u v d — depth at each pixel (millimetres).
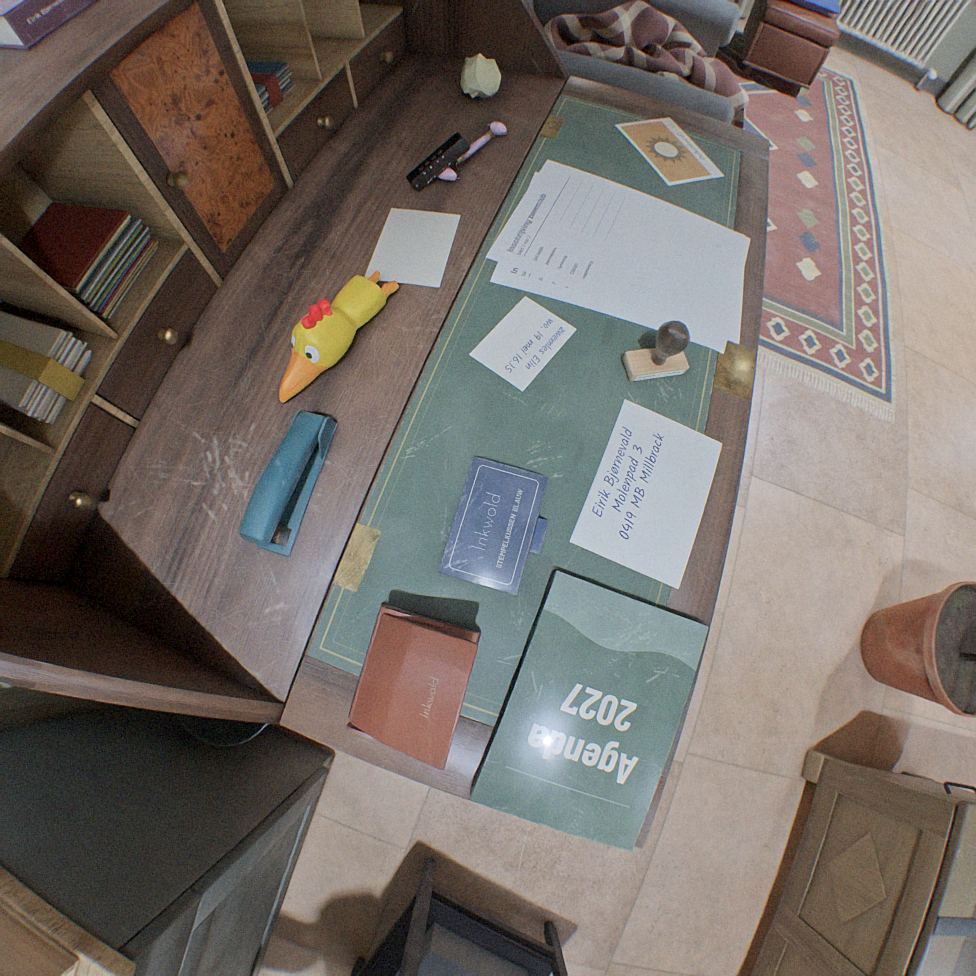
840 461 1257
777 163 1619
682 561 411
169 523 414
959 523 1209
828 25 1416
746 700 1075
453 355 465
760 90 1789
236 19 415
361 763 1029
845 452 1265
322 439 416
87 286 345
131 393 417
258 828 618
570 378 460
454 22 563
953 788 824
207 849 513
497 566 395
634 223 521
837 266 1467
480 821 996
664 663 371
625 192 536
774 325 1375
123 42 196
